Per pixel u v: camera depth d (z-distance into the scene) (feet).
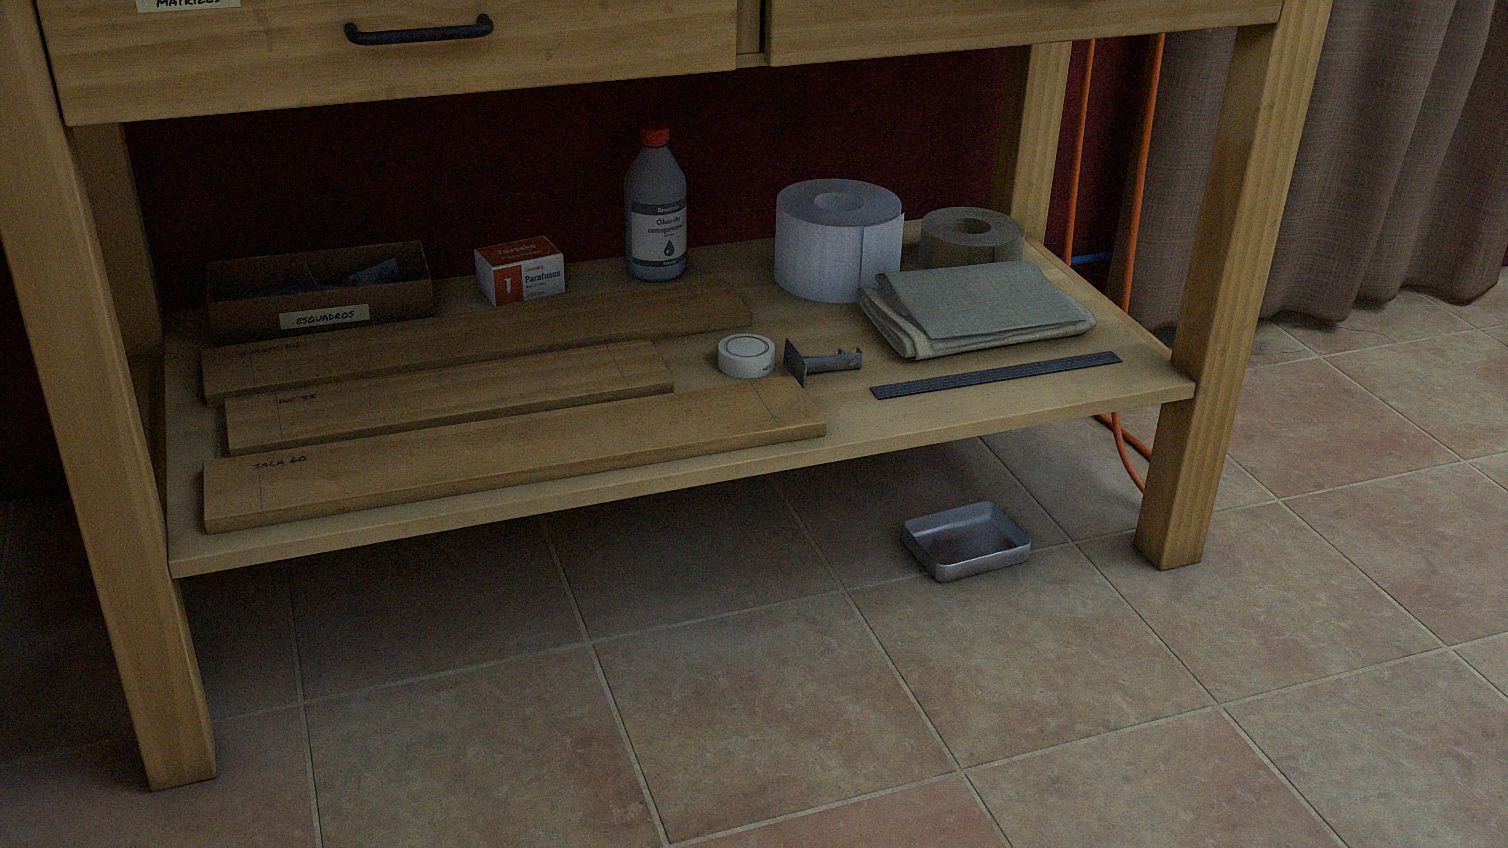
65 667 5.007
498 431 4.694
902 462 6.272
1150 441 6.478
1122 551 5.762
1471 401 6.869
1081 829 4.507
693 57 3.898
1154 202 6.623
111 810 4.462
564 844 4.396
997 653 5.210
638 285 5.765
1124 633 5.327
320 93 3.607
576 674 5.050
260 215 5.601
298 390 4.878
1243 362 5.225
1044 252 6.310
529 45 3.727
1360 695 5.075
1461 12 6.833
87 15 3.338
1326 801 4.640
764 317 5.560
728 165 6.186
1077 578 5.602
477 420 4.819
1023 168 6.241
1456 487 6.229
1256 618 5.424
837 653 5.184
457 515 4.413
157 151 5.349
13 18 3.298
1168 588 5.565
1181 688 5.079
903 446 4.891
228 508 4.286
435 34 3.524
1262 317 7.272
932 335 5.249
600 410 4.824
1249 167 4.773
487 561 5.587
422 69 3.664
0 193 3.478
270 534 4.280
